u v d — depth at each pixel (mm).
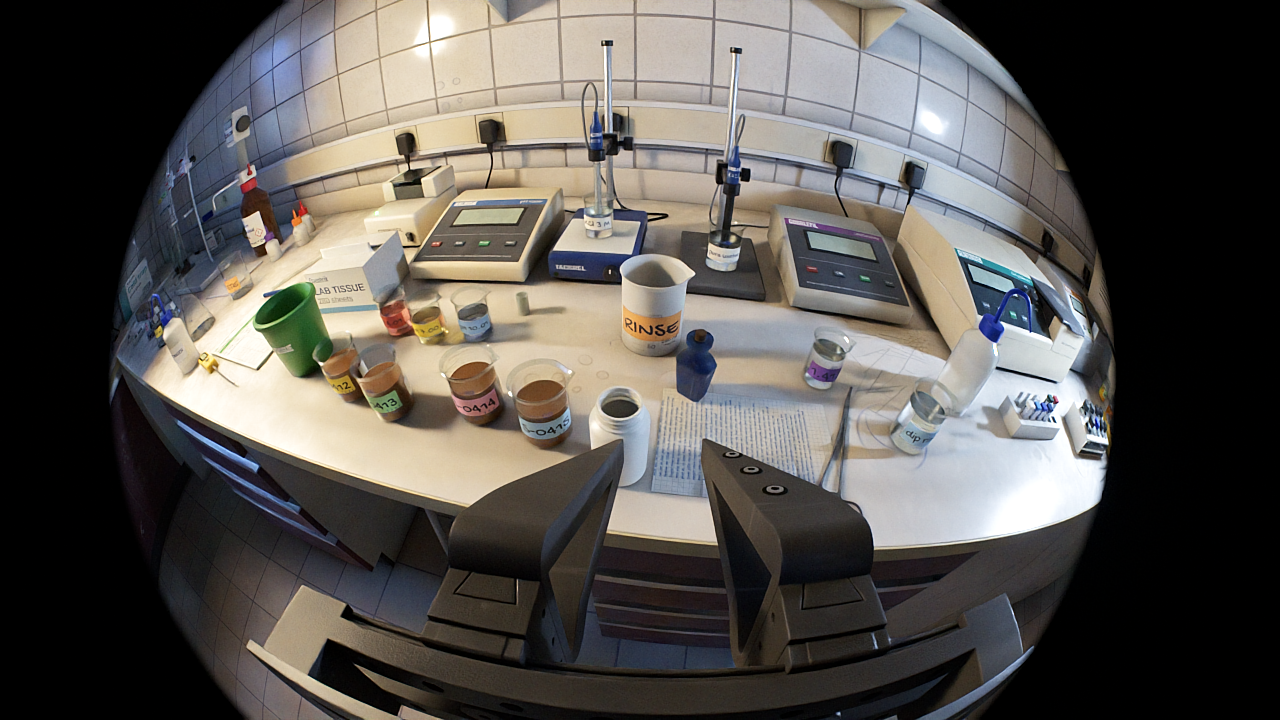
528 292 570
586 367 456
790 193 759
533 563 68
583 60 642
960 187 594
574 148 787
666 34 580
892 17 336
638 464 330
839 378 439
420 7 540
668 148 758
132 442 756
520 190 681
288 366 434
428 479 351
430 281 607
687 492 342
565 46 622
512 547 69
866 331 504
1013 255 479
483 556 70
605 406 336
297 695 698
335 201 916
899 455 356
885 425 385
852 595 58
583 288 573
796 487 86
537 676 52
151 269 1063
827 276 520
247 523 1136
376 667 55
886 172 639
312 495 773
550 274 574
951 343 460
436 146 766
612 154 569
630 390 314
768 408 408
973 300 408
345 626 56
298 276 673
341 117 743
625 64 639
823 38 508
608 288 572
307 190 907
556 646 77
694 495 339
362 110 733
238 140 562
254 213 714
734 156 466
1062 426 349
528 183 844
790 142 656
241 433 380
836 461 357
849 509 70
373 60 635
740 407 410
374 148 771
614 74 657
